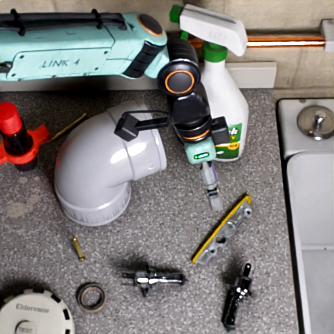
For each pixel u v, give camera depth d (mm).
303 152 990
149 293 829
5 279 846
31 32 520
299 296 880
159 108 996
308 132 1003
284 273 838
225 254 856
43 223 890
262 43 884
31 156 903
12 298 797
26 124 986
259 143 953
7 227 888
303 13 892
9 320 779
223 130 713
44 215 897
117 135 737
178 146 955
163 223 884
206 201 902
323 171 1024
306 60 977
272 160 936
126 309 818
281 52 962
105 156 790
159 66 629
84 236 877
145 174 826
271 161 935
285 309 811
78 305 823
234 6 881
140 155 798
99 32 568
